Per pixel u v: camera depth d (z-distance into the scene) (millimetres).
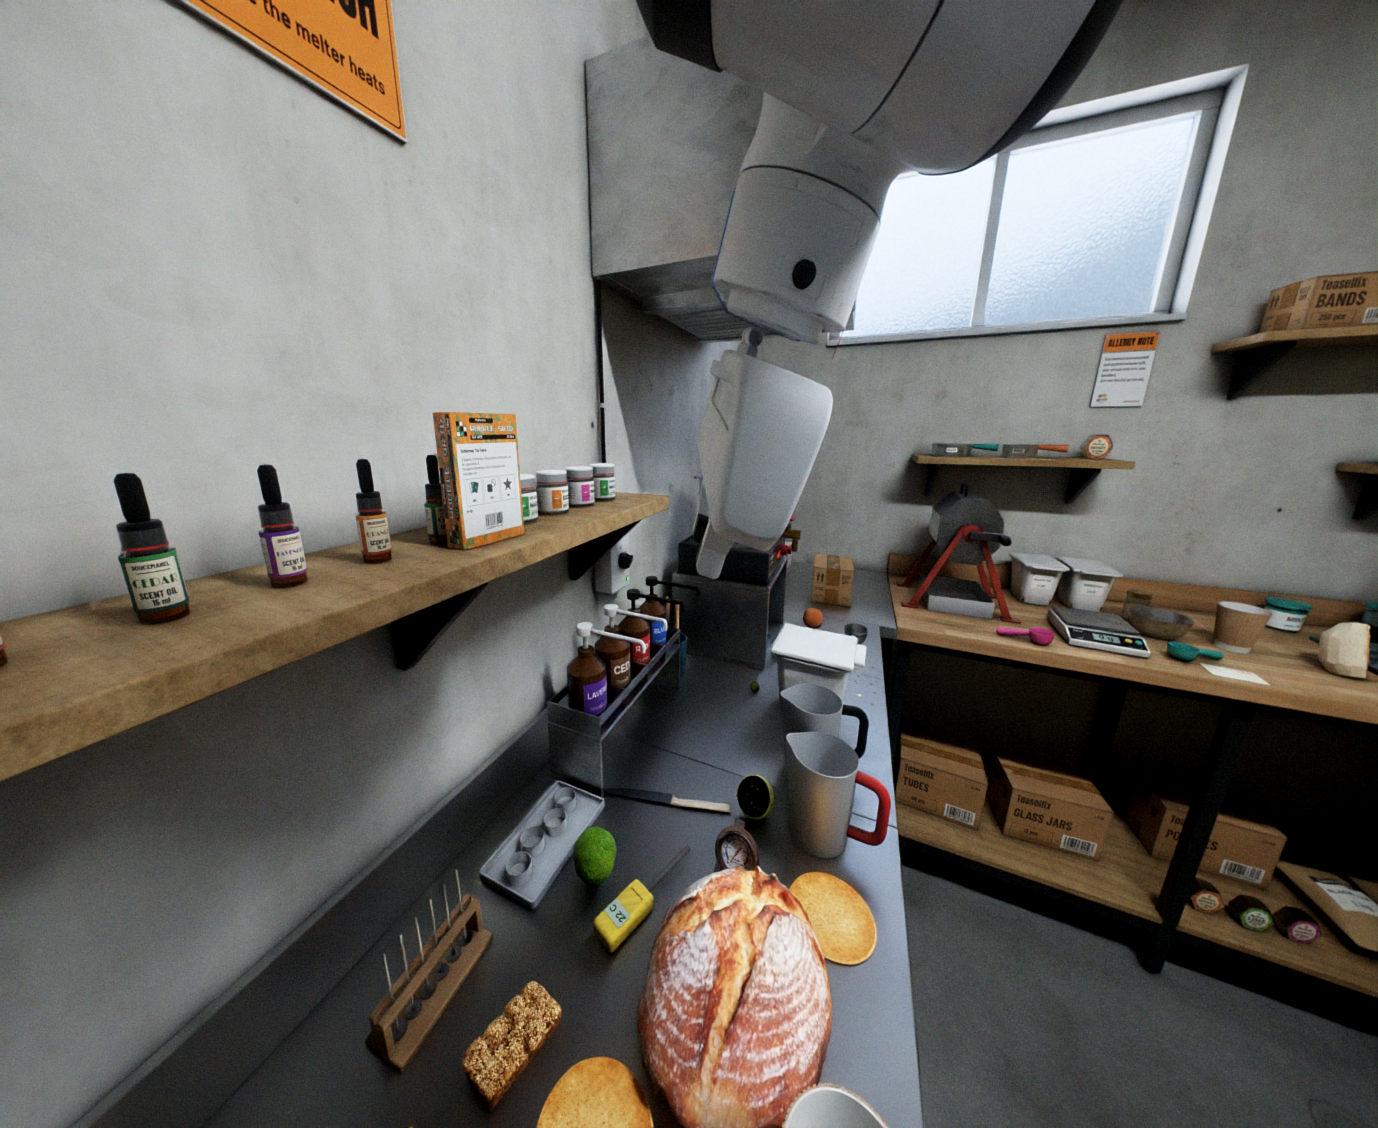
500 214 676
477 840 728
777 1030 423
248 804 452
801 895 639
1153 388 1585
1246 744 1678
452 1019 507
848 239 228
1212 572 1619
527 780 845
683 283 946
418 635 552
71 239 320
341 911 535
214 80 380
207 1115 432
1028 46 139
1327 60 1290
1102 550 1740
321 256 465
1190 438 1571
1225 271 1456
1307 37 1296
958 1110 1162
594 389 957
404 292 550
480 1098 448
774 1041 419
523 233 723
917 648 1553
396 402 555
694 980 452
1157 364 1568
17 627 297
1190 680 1218
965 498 1565
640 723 1018
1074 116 1578
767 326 294
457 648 681
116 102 333
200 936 427
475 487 488
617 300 1007
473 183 627
